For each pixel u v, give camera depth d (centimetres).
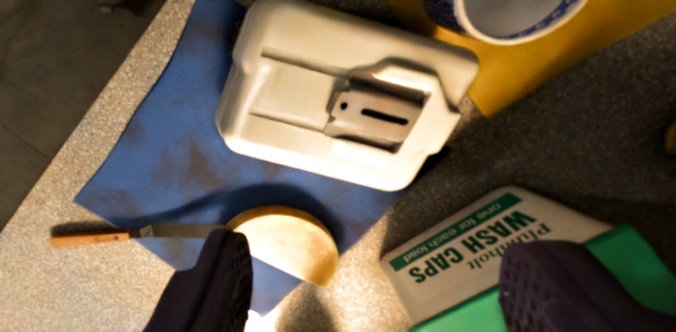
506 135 35.0
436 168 37.3
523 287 7.9
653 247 37.0
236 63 30.0
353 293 45.0
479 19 30.7
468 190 37.7
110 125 41.2
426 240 38.7
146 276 49.2
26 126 143.7
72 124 140.2
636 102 32.2
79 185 45.1
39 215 48.0
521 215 32.7
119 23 122.4
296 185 40.4
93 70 130.3
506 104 33.8
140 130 40.7
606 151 34.2
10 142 147.8
